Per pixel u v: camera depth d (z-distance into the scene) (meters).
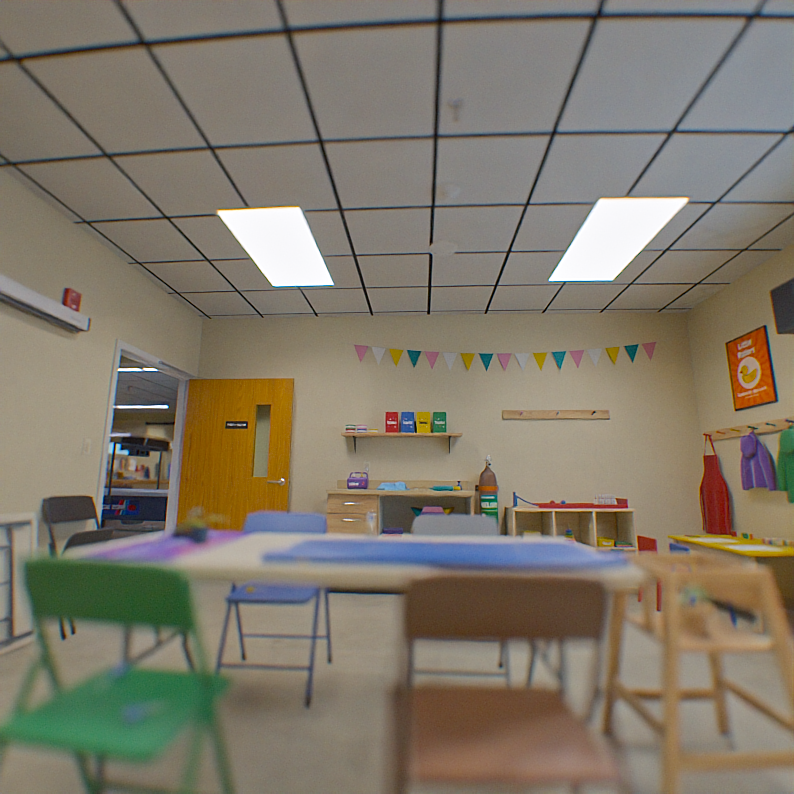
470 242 3.287
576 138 2.249
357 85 1.957
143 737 0.888
